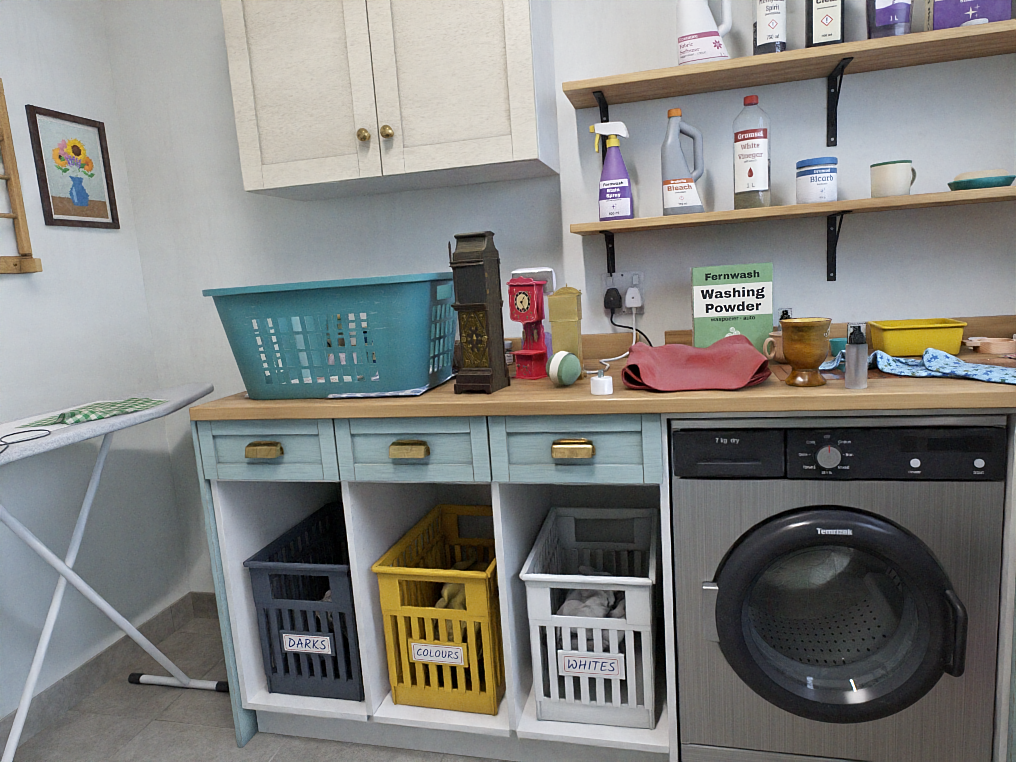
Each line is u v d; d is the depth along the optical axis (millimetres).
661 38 1777
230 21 1727
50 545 1926
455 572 1559
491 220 1966
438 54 1623
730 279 1683
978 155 1650
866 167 1713
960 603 1227
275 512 1879
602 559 1925
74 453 2011
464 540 2021
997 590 1276
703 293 1702
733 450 1347
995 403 1176
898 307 1748
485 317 1471
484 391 1523
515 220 1950
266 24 1714
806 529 1298
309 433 1539
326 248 2106
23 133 1882
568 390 1462
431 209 2004
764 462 1336
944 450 1253
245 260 2181
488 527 2100
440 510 2130
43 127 1934
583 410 1355
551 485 2027
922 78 1652
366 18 1642
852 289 1767
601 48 1816
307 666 1723
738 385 1326
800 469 1322
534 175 1873
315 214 2096
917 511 1287
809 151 1738
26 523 1858
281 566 1670
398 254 2053
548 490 2004
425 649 1626
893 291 1745
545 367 1671
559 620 1528
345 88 1692
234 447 1604
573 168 1886
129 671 2140
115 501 2150
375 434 1508
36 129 1903
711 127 1784
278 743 1752
